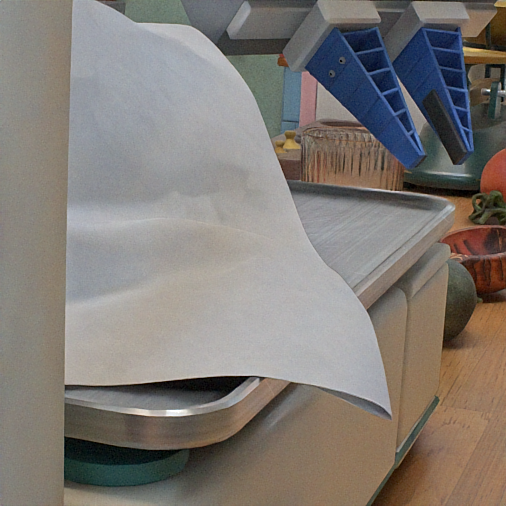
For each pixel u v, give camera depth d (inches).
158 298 15.04
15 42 10.75
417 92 21.95
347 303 15.66
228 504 13.57
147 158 17.44
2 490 11.63
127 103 17.52
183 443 12.48
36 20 10.76
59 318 11.56
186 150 17.85
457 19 21.99
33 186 11.06
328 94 67.38
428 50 21.60
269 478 14.89
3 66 10.81
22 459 11.57
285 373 13.66
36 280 11.25
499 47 58.77
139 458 12.99
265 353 13.96
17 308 11.25
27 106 10.90
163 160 17.60
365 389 13.90
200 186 17.87
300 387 16.25
